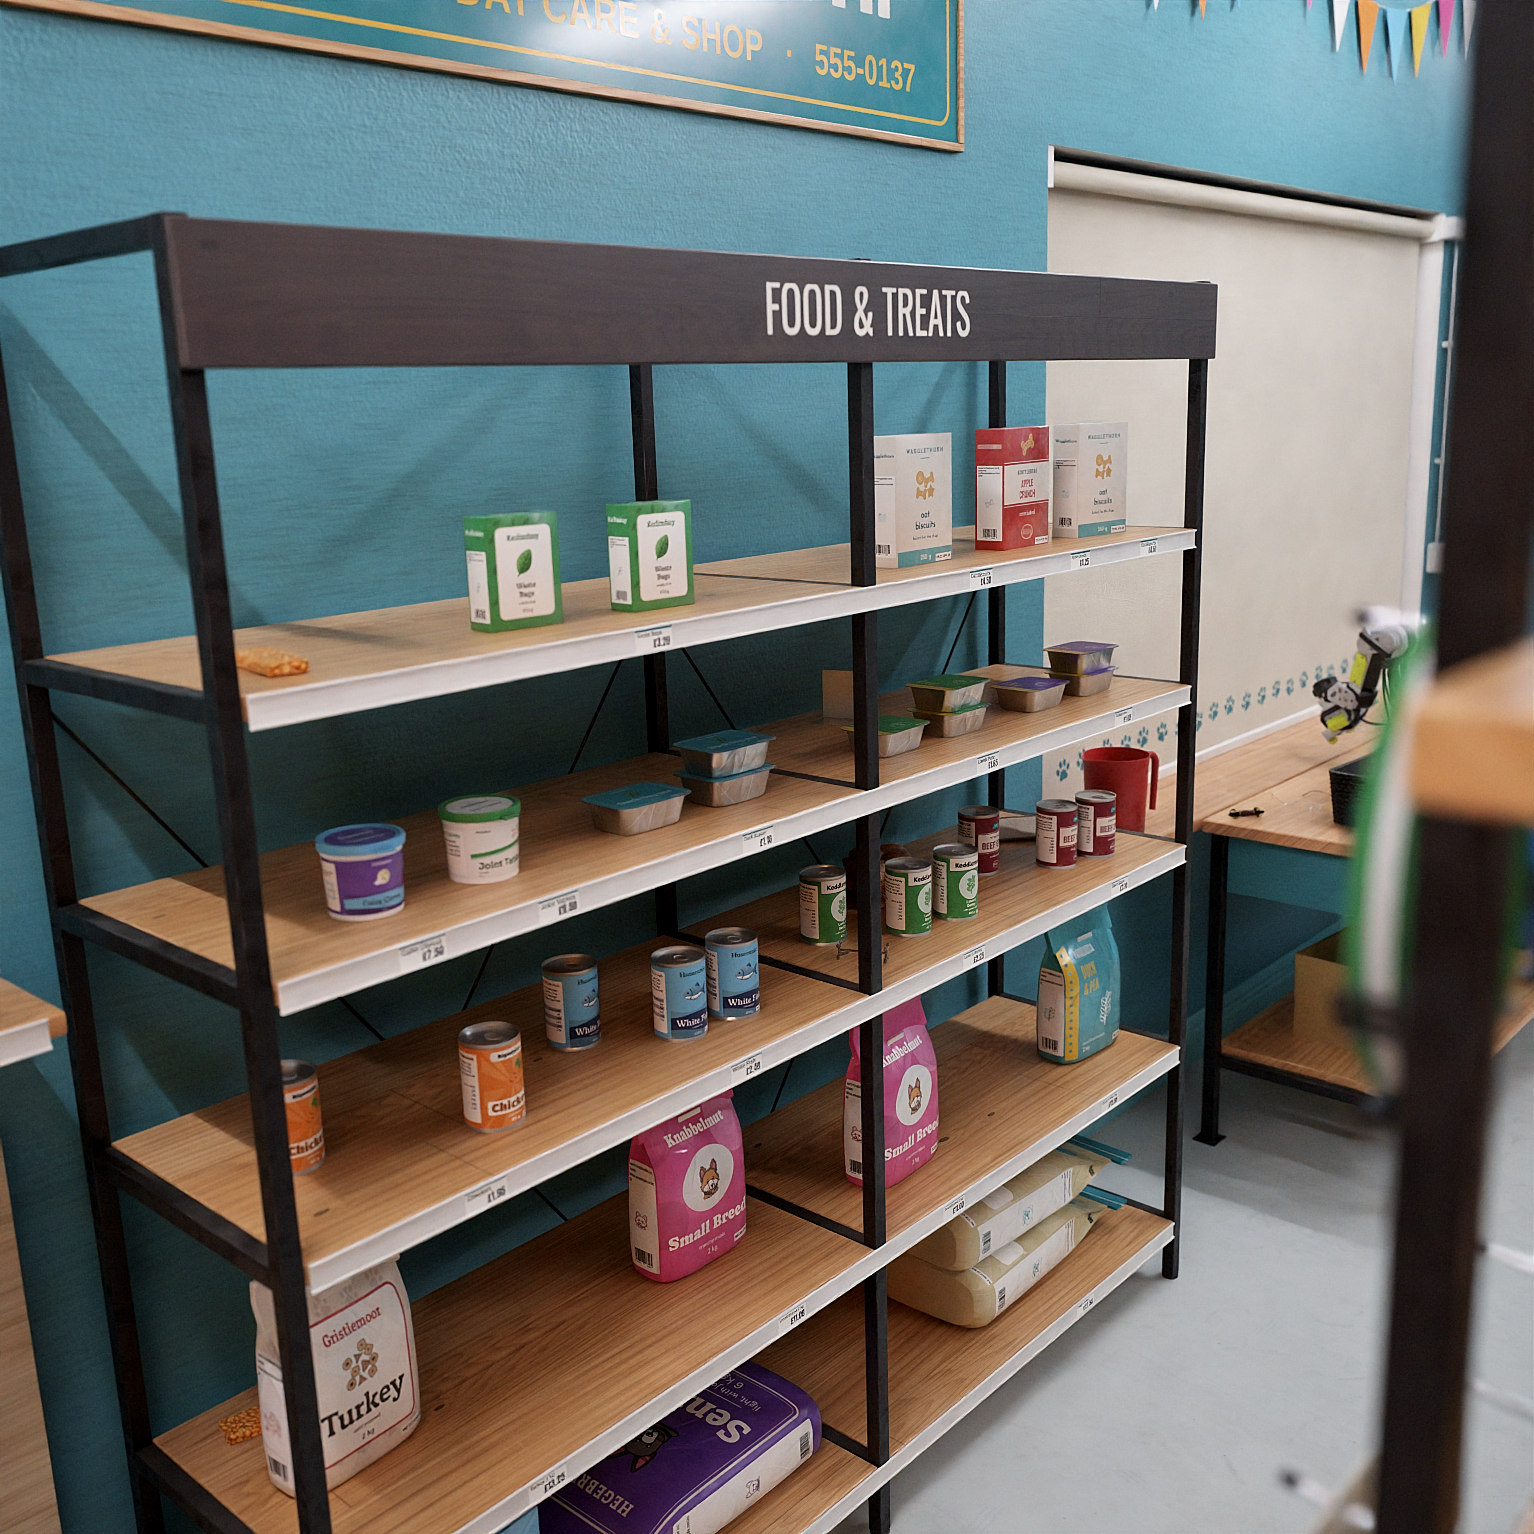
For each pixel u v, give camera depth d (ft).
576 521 7.504
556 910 5.684
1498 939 1.610
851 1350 8.738
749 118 7.956
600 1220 7.854
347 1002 6.734
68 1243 6.068
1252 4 11.784
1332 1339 9.397
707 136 7.813
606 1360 6.704
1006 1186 9.041
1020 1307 9.093
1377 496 15.292
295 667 4.979
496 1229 7.714
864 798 6.972
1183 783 9.343
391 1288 6.133
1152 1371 9.150
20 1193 5.900
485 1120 5.955
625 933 8.114
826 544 8.908
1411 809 1.745
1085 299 7.705
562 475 7.403
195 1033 6.356
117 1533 6.387
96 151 5.609
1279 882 11.171
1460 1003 1.610
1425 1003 1.636
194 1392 6.569
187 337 4.328
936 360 6.875
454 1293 7.250
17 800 5.701
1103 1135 12.052
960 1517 8.016
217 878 5.980
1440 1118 1.648
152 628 5.997
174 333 4.350
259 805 6.437
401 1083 6.430
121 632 5.908
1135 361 11.564
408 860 6.134
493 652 5.331
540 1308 7.107
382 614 6.394
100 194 5.639
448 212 6.743
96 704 5.873
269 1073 4.881
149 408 5.876
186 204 5.880
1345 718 12.639
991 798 10.327
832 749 7.812
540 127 7.046
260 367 4.505
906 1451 7.945
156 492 5.939
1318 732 14.091
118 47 5.619
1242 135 11.934
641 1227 7.232
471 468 7.008
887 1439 7.799
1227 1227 10.682
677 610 6.216
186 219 4.282
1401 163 14.235
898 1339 8.825
